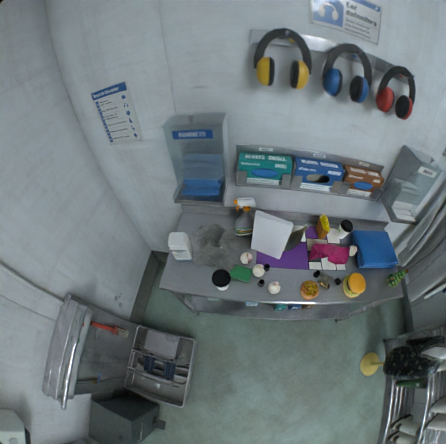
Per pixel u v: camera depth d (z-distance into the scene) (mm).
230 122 673
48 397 348
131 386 1033
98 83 532
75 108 616
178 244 822
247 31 384
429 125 409
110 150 829
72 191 740
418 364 482
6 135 305
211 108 634
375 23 219
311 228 1015
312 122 609
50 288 593
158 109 648
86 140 771
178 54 465
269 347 1323
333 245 913
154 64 493
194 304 1369
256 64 428
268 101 581
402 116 390
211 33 399
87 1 208
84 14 255
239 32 390
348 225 890
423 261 751
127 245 1296
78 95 563
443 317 691
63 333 557
